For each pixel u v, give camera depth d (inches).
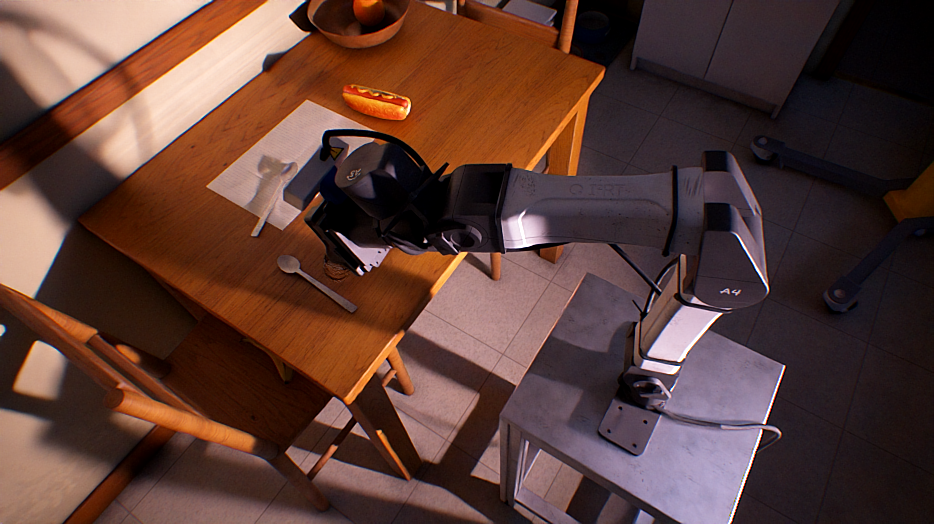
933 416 59.64
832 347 64.40
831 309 66.73
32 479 48.65
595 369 33.89
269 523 56.25
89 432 51.77
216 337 48.01
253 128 46.06
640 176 19.21
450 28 52.63
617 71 92.68
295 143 44.89
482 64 49.52
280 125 46.12
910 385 61.60
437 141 44.43
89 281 44.82
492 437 60.16
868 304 67.26
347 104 46.03
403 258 38.32
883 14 98.49
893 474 56.60
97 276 45.24
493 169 20.84
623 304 36.28
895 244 67.24
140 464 59.04
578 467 31.92
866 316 66.40
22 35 33.62
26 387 44.23
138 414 27.99
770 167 79.84
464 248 21.12
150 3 39.21
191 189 42.57
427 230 21.02
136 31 39.24
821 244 72.27
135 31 39.18
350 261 25.53
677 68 86.94
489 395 62.76
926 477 56.33
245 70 48.64
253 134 45.66
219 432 34.70
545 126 44.91
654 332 25.27
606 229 19.45
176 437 61.45
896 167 78.97
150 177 43.43
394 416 44.38
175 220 40.94
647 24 84.29
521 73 48.64
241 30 46.50
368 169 19.95
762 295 19.44
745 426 31.36
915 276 69.14
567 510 55.88
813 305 67.46
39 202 38.79
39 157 36.91
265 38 48.94
